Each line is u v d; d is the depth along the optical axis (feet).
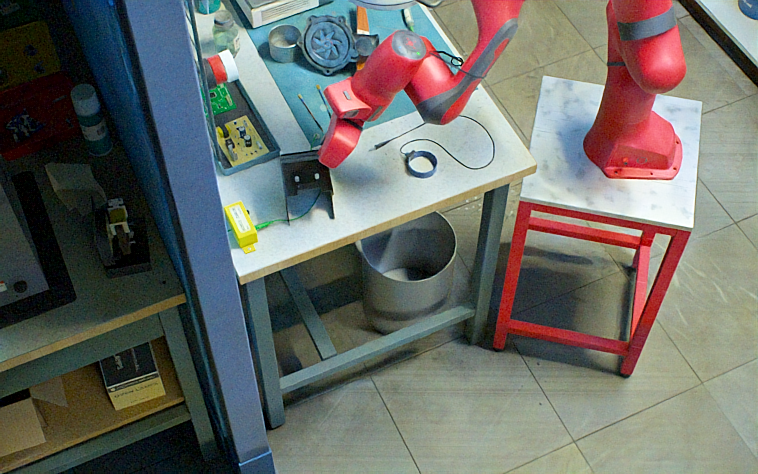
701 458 8.873
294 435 9.007
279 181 7.330
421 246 9.660
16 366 6.702
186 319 7.654
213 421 8.782
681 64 6.722
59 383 7.979
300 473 8.808
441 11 12.037
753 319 9.657
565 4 12.097
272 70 7.940
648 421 9.071
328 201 7.228
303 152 7.048
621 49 6.958
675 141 7.699
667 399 9.198
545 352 9.467
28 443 7.675
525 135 10.955
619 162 7.699
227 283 6.382
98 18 5.522
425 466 8.840
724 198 10.466
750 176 10.627
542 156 7.849
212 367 7.305
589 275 9.942
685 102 8.158
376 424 9.063
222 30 7.835
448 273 8.962
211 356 7.007
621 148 7.573
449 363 9.404
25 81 7.635
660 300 8.256
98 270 6.826
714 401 9.179
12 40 7.996
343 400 9.196
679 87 11.339
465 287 9.869
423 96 6.502
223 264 6.215
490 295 8.875
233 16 8.291
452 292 9.838
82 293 6.724
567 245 10.143
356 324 9.642
